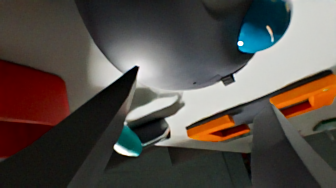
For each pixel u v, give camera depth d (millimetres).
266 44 96
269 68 216
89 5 69
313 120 573
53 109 131
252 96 283
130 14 69
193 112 290
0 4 97
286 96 274
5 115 109
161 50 79
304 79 268
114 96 52
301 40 180
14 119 111
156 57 82
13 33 111
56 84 142
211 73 110
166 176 2140
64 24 112
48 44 122
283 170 58
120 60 85
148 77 96
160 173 2080
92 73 156
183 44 79
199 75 107
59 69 144
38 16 104
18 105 116
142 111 245
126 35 74
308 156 55
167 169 2203
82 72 153
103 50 83
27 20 105
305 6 142
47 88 135
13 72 123
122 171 1690
